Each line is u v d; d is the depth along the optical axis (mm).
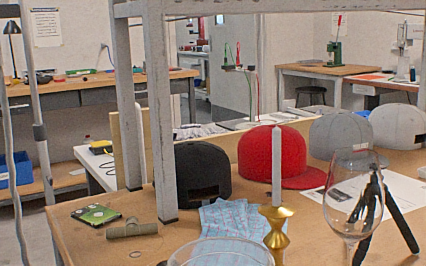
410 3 1116
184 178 936
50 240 2606
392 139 1306
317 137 1234
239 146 1133
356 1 1019
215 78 5257
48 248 2512
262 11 894
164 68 810
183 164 942
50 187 1358
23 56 3263
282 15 4373
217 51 5109
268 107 4513
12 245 2561
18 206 1419
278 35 4400
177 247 794
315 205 947
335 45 3931
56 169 3294
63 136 3542
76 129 3583
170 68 3257
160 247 796
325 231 829
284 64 4391
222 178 969
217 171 957
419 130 1290
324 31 4473
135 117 1030
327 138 1208
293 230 839
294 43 4524
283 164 1072
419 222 847
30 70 1259
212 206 938
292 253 757
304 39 4579
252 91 1754
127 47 984
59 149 3548
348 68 3851
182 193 946
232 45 4800
